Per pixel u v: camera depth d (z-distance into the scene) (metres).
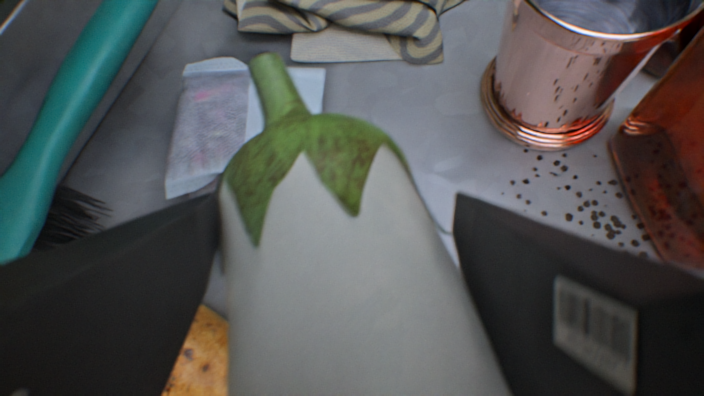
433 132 0.294
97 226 0.299
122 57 0.266
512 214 0.085
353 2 0.306
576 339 0.061
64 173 0.313
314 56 0.321
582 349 0.059
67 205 0.278
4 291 0.053
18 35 0.253
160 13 0.340
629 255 0.064
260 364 0.083
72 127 0.252
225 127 0.266
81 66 0.253
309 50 0.322
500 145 0.286
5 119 0.263
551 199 0.271
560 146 0.274
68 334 0.057
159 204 0.299
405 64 0.314
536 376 0.071
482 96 0.291
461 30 0.318
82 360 0.060
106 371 0.065
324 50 0.322
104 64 0.257
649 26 0.236
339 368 0.076
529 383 0.074
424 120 0.298
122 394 0.069
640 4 0.239
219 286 0.276
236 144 0.267
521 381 0.076
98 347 0.063
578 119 0.255
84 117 0.257
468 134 0.291
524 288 0.073
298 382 0.077
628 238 0.258
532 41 0.211
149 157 0.312
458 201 0.102
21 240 0.238
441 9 0.312
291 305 0.084
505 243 0.078
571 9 0.270
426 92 0.305
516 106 0.263
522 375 0.076
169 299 0.081
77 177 0.313
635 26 0.247
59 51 0.278
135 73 0.338
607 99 0.239
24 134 0.277
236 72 0.292
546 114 0.253
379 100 0.307
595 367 0.057
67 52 0.283
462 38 0.316
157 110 0.324
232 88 0.275
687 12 0.200
